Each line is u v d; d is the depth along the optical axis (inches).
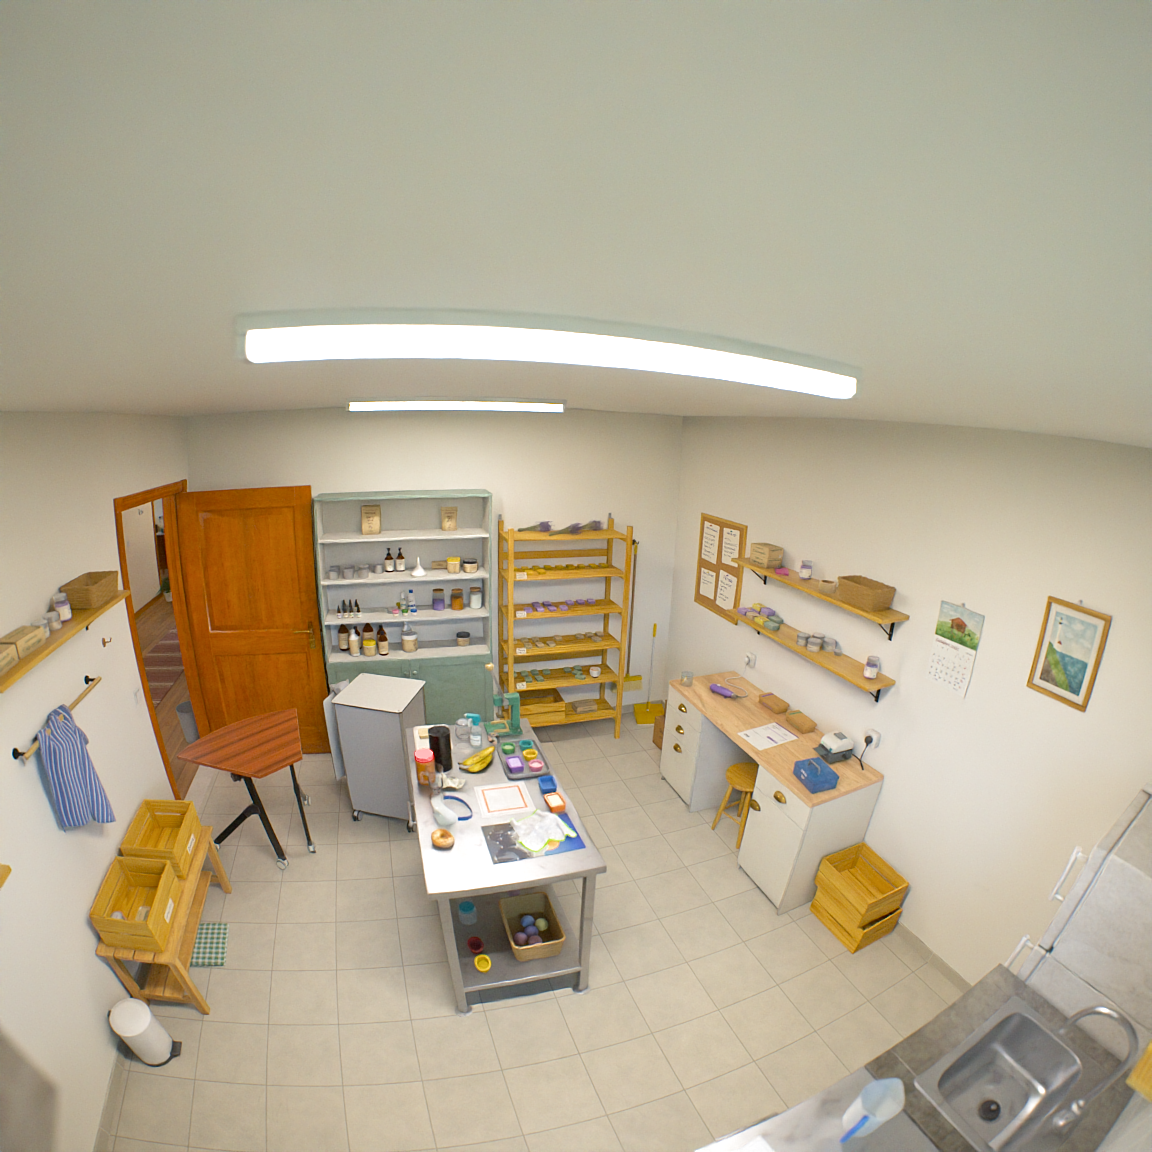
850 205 12.91
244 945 78.32
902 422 92.42
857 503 106.13
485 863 71.91
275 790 130.34
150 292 19.15
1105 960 30.96
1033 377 29.90
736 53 7.00
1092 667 56.68
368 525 144.40
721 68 7.58
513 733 108.61
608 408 151.26
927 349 30.04
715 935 94.21
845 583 101.01
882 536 99.98
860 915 83.30
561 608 163.35
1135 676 49.66
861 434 103.25
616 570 167.65
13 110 4.29
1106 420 37.78
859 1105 28.57
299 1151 40.83
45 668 58.16
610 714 174.29
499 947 82.09
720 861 116.98
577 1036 70.92
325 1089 53.21
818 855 96.57
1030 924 59.01
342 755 119.78
